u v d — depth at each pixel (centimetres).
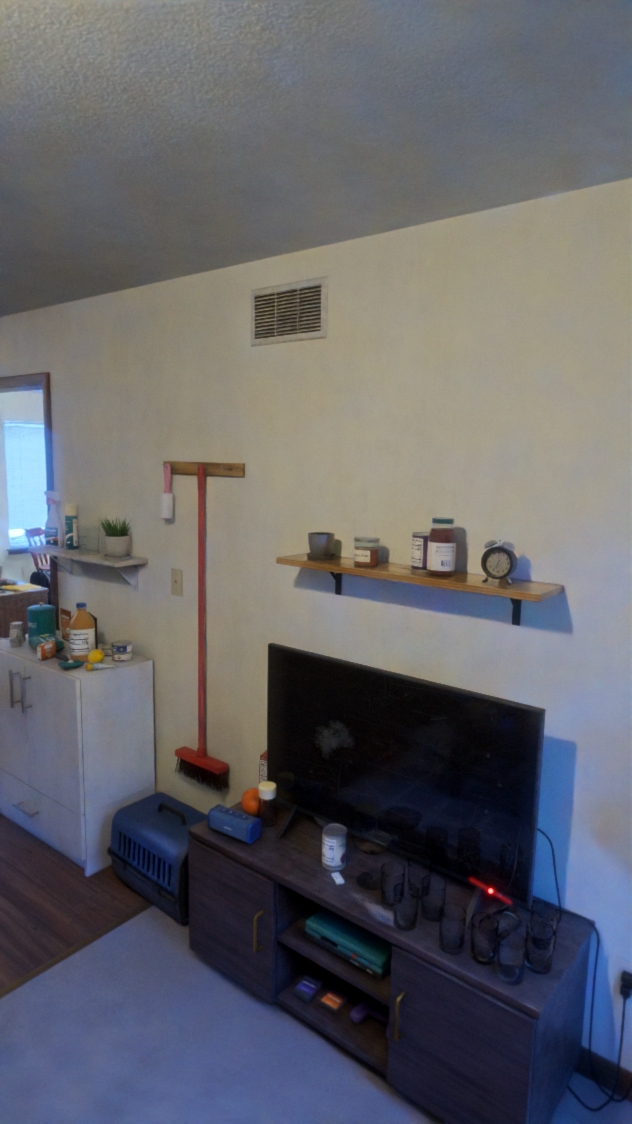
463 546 206.5
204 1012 219.3
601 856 190.2
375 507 224.7
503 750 184.8
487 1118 169.7
